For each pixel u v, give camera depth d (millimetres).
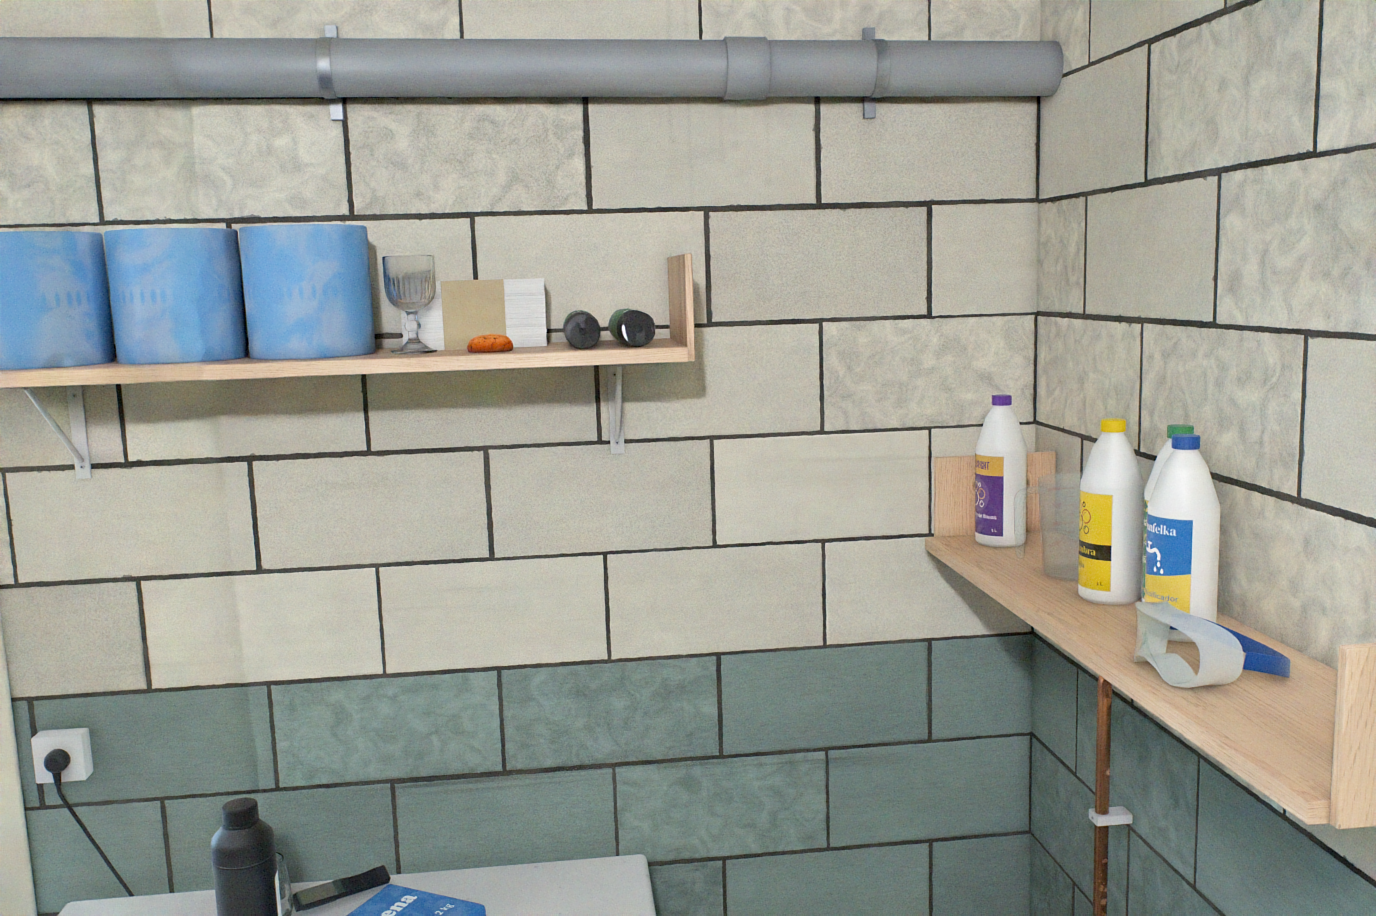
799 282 2133
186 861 2160
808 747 2265
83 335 1813
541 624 2171
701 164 2083
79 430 2022
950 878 2340
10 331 1763
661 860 2265
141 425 2039
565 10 2020
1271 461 1488
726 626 2212
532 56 1929
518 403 2108
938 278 2161
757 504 2184
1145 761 1856
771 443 2171
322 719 2150
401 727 2169
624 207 2079
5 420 2013
